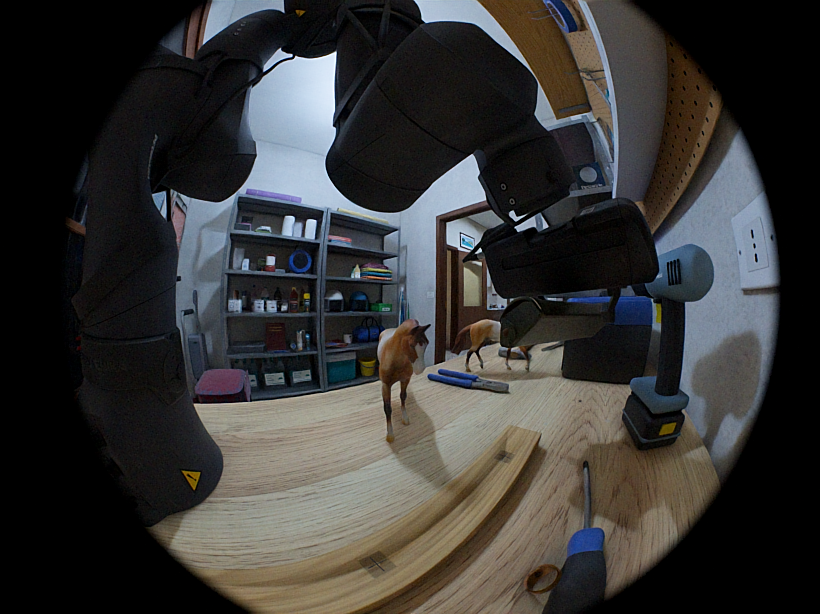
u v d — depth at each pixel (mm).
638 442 93
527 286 214
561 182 125
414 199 169
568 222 167
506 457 144
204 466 62
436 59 55
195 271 1258
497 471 127
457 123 87
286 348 1792
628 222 96
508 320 175
